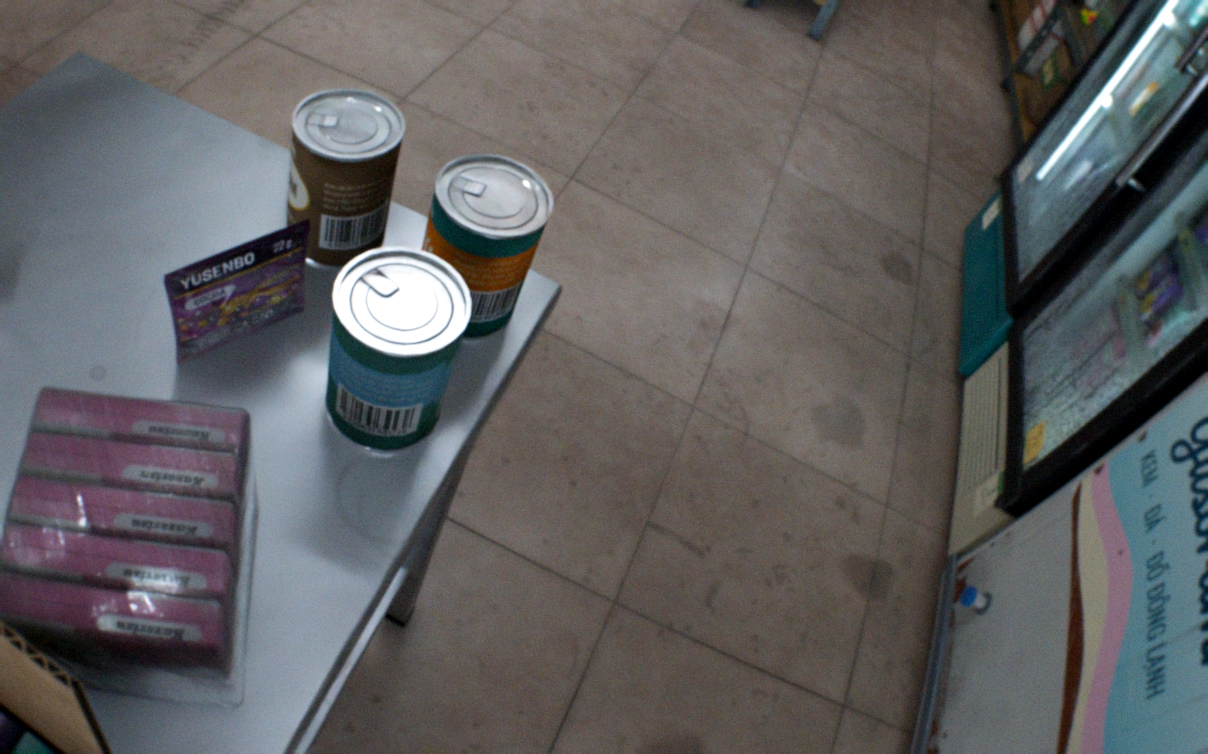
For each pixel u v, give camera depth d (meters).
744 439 1.603
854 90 2.615
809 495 1.569
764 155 2.199
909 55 2.974
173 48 1.808
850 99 2.565
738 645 1.342
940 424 1.794
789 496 1.554
